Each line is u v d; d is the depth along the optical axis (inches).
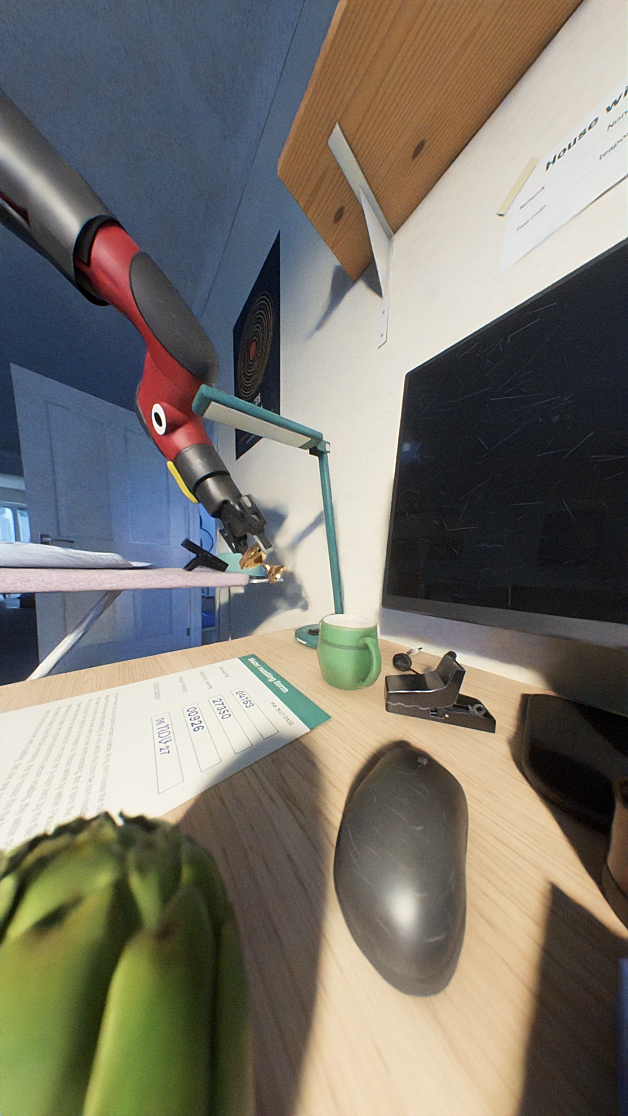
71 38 31.16
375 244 19.15
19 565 16.06
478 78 14.22
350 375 23.73
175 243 47.45
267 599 38.37
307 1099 3.07
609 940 4.40
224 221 43.05
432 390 11.15
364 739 8.66
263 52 30.52
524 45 13.47
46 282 55.79
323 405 26.81
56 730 8.79
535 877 5.14
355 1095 3.09
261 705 10.39
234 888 4.75
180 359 12.59
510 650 14.76
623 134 11.60
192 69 32.13
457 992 3.78
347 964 3.96
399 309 19.71
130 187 41.39
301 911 4.48
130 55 31.70
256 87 32.37
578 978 3.99
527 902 4.76
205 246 47.13
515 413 8.99
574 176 12.66
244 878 4.89
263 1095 3.08
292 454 31.68
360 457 23.07
